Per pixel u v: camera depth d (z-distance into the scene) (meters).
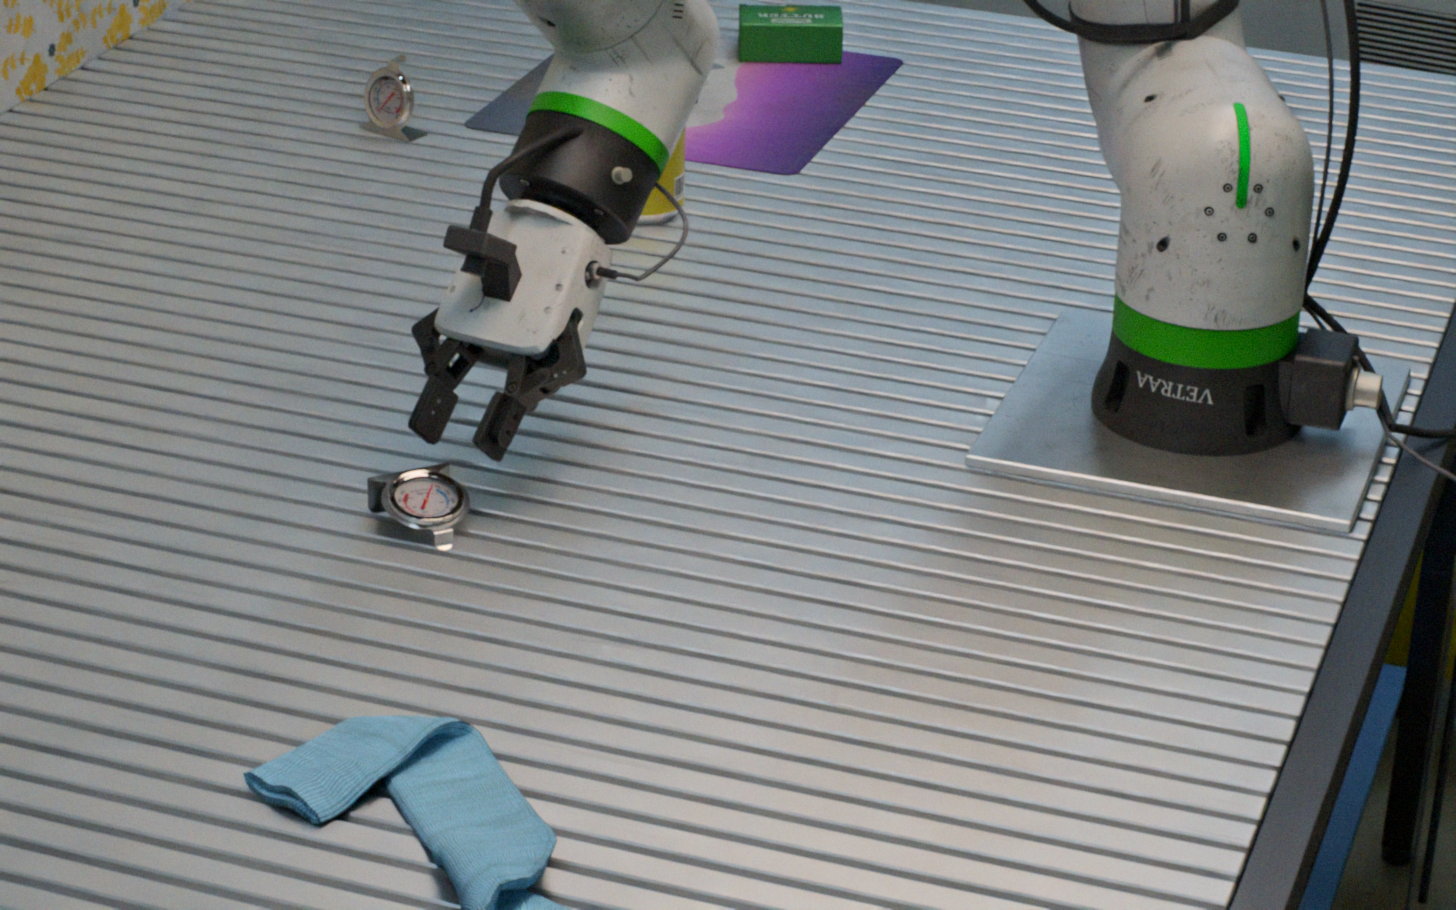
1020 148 2.806
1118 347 2.256
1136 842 1.797
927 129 2.844
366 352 2.381
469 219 2.625
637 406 2.305
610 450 2.248
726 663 1.982
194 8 3.112
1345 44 4.891
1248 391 2.233
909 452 2.247
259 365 2.361
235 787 1.829
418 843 1.780
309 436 2.255
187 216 2.619
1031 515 2.162
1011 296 2.512
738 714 1.918
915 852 1.783
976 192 2.706
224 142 2.782
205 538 2.105
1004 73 2.987
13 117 2.824
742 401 2.317
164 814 1.800
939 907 1.734
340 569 2.070
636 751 1.877
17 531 2.108
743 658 1.978
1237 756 1.885
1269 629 2.025
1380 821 3.444
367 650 1.975
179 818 1.797
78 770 1.840
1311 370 2.224
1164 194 2.170
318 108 2.859
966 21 3.125
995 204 2.682
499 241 2.095
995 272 2.548
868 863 1.775
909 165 2.761
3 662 1.951
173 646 1.974
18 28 2.833
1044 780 1.863
